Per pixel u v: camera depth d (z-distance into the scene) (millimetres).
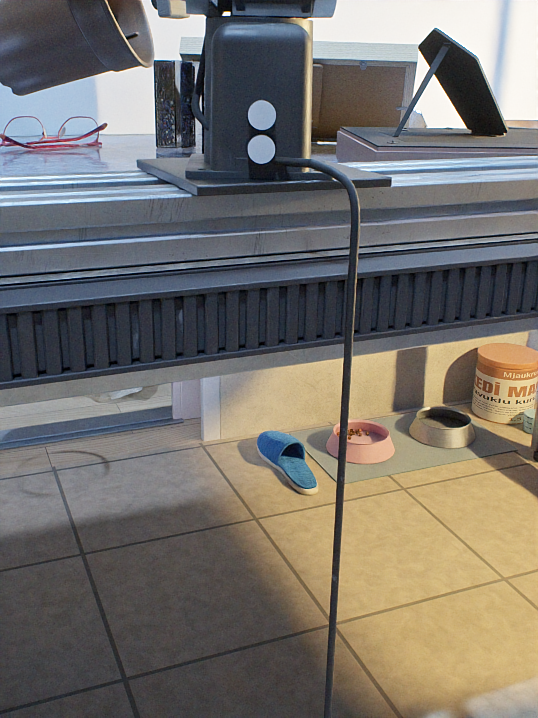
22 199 434
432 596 1338
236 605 1306
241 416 1872
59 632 1237
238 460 1775
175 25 1208
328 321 480
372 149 755
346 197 505
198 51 953
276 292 459
